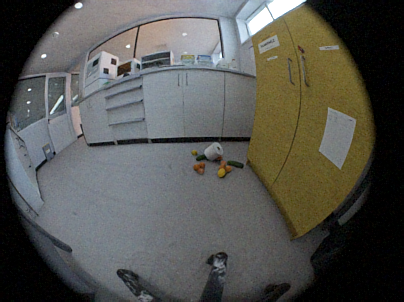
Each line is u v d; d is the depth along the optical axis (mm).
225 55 1069
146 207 439
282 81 257
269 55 248
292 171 274
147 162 833
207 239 292
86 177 541
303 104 180
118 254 152
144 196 506
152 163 821
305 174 192
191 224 368
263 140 515
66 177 428
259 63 365
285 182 309
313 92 105
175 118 1044
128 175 662
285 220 250
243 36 710
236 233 296
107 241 187
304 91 151
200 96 940
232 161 761
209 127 1100
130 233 279
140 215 387
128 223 327
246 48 786
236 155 916
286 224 226
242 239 259
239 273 104
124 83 803
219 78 843
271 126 428
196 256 219
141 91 878
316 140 142
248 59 878
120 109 946
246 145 1118
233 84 867
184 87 892
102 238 187
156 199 496
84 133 1027
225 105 983
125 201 448
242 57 993
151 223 356
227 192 535
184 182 629
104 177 598
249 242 234
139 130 1087
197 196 524
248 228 303
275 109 372
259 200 437
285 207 262
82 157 843
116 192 494
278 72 255
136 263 145
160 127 1084
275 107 368
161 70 782
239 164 719
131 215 374
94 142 1121
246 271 101
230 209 426
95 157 870
